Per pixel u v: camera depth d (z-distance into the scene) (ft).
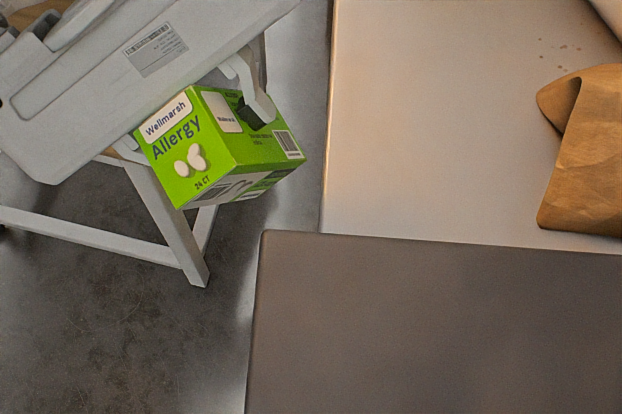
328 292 1.130
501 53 1.851
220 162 1.272
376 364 1.098
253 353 1.100
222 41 1.255
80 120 1.355
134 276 3.934
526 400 1.088
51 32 1.279
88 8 1.192
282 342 1.105
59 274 3.926
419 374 1.095
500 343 1.113
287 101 4.282
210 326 3.862
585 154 1.597
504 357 1.107
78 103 1.335
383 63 1.833
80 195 4.068
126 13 1.241
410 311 1.125
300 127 4.233
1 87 1.320
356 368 1.096
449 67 1.834
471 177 1.744
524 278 1.146
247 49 1.343
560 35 1.872
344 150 1.757
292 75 4.336
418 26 1.869
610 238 1.706
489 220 1.712
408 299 1.130
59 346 3.809
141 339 3.831
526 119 1.795
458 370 1.099
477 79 1.826
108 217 4.033
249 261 3.977
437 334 1.115
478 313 1.127
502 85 1.823
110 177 4.106
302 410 1.075
